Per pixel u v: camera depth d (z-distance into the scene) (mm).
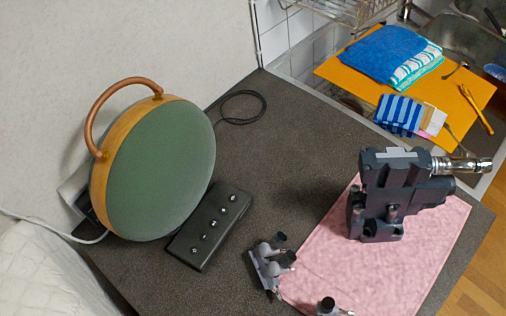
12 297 479
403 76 833
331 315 597
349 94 853
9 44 401
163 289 673
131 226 564
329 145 773
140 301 667
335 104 837
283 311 643
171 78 707
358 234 661
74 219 730
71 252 733
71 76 527
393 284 642
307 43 938
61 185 647
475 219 683
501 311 1492
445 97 835
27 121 510
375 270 655
